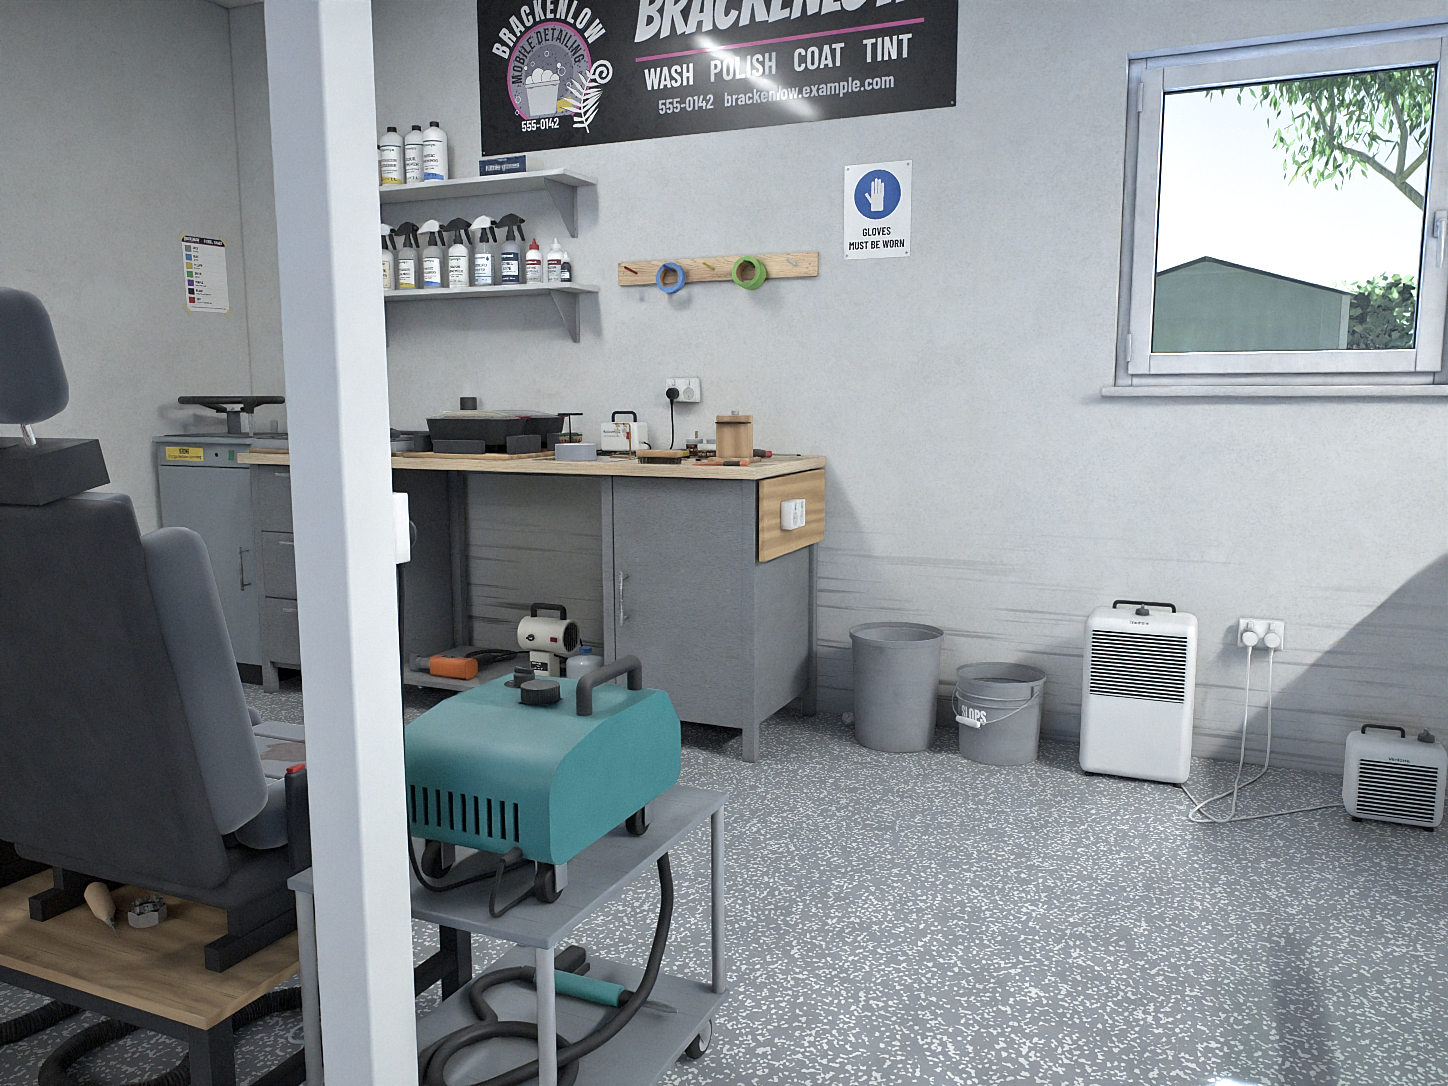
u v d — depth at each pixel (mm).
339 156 1185
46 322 1375
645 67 3852
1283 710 3283
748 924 2331
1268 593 3260
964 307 3513
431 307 4349
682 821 1698
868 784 3162
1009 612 3576
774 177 3714
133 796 1503
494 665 4064
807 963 2171
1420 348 3074
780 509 3348
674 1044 1706
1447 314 3057
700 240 3851
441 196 4223
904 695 3399
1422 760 2786
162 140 4327
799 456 3731
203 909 1757
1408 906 2405
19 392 1352
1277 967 2152
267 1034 1935
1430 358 3068
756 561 3273
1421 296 3060
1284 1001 2032
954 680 3679
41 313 1369
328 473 1223
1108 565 3433
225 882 1540
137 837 1532
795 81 3642
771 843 2750
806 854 2684
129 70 4183
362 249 1223
